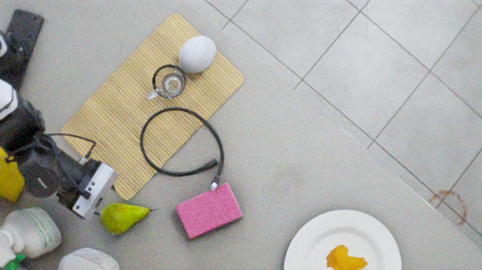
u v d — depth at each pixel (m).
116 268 1.120
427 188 2.069
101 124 1.156
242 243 1.151
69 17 1.168
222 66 1.161
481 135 2.077
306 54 2.087
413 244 1.151
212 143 1.158
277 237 1.151
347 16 2.093
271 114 1.161
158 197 1.154
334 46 2.088
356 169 1.157
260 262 1.150
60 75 1.163
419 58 2.087
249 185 1.155
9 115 0.893
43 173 0.884
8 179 1.123
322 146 1.159
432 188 2.069
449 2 2.096
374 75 2.084
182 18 1.165
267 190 1.155
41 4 1.169
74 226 1.152
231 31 2.090
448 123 2.078
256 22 2.091
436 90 2.083
